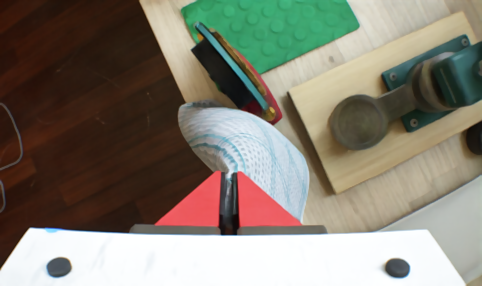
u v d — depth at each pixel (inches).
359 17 17.96
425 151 17.83
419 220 17.77
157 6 18.75
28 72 50.86
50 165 50.80
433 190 17.83
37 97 50.79
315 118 17.43
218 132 9.21
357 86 17.24
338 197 18.22
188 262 3.32
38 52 50.68
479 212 17.48
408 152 17.10
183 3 18.64
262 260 3.37
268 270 3.24
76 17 50.09
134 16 49.39
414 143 17.07
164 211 49.56
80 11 50.03
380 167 17.22
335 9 17.88
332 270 3.24
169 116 49.25
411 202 17.93
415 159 17.88
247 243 3.60
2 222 51.76
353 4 17.97
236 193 5.61
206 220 4.79
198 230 4.36
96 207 50.34
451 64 11.67
